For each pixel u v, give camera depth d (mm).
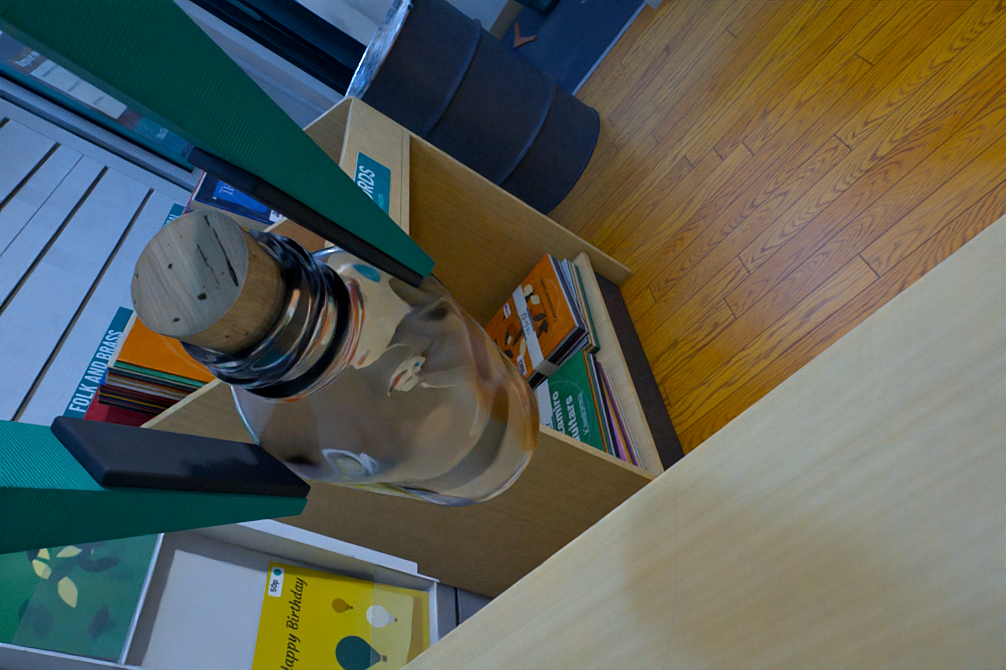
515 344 1612
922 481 134
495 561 1237
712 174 1646
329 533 1133
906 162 1194
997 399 129
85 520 69
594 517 1164
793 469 159
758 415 174
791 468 160
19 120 1421
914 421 140
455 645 246
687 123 1825
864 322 159
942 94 1187
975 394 132
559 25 2966
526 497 1107
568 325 1447
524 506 1124
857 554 139
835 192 1302
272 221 1217
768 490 163
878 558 135
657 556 184
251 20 2350
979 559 121
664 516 187
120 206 1434
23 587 499
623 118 2139
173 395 948
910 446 139
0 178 1283
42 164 1392
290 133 68
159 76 55
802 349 1223
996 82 1109
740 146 1598
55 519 67
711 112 1752
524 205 1606
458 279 1738
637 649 177
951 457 131
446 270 1716
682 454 1354
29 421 1010
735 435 178
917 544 130
